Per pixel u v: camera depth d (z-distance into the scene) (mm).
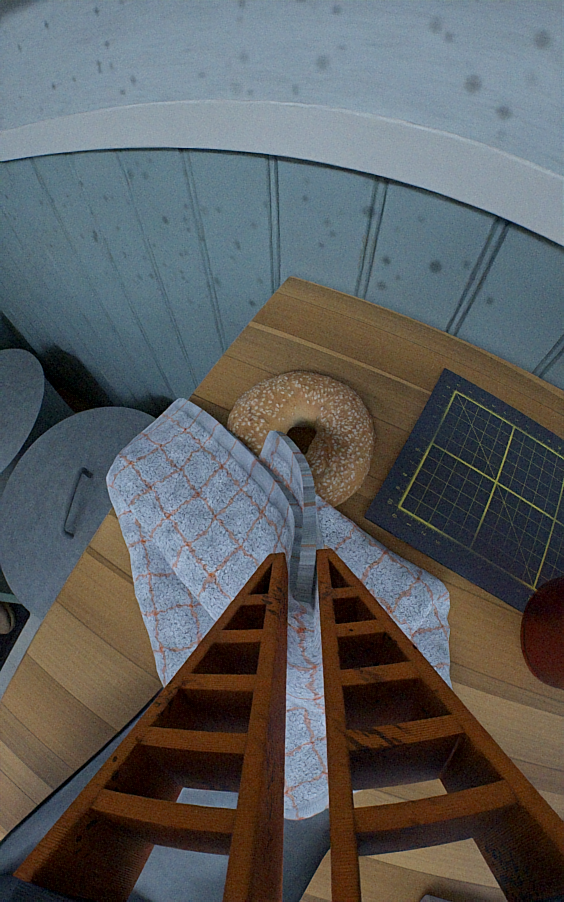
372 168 173
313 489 120
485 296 215
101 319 537
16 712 142
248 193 233
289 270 286
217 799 128
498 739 137
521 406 229
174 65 152
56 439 540
